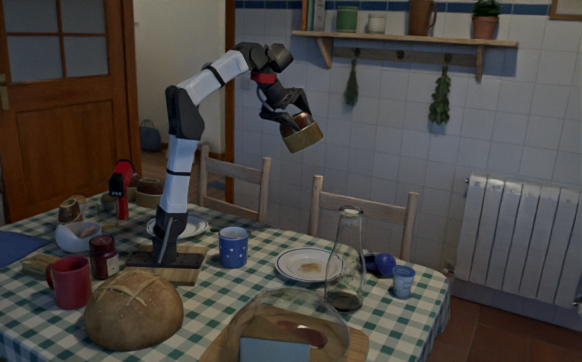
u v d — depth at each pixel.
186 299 1.083
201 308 1.051
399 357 0.914
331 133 2.661
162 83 5.144
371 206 1.493
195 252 1.284
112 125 3.366
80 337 0.930
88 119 3.164
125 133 3.475
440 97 2.233
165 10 4.875
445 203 2.430
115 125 3.377
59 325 0.964
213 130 4.944
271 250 1.347
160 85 5.166
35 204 2.926
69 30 2.927
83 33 3.009
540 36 2.030
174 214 1.168
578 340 2.173
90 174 3.261
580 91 2.004
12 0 2.574
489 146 2.252
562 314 2.266
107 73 3.250
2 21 2.532
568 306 2.121
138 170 3.725
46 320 0.978
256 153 2.957
